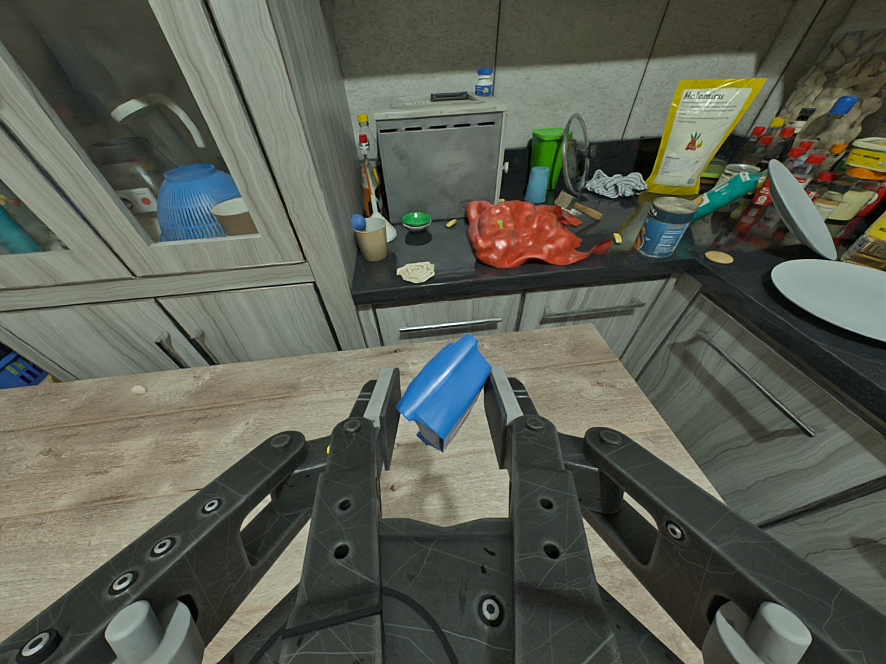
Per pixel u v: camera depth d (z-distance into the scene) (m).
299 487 0.082
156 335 0.721
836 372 0.500
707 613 0.057
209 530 0.060
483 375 0.114
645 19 0.894
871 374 0.470
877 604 0.498
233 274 0.639
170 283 0.637
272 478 0.073
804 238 0.645
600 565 0.370
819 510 0.558
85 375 0.785
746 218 0.861
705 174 1.032
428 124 0.764
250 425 0.528
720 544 0.054
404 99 0.901
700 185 1.053
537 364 0.599
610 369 0.583
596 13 0.874
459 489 0.439
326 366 0.619
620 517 0.080
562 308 0.822
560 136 0.955
